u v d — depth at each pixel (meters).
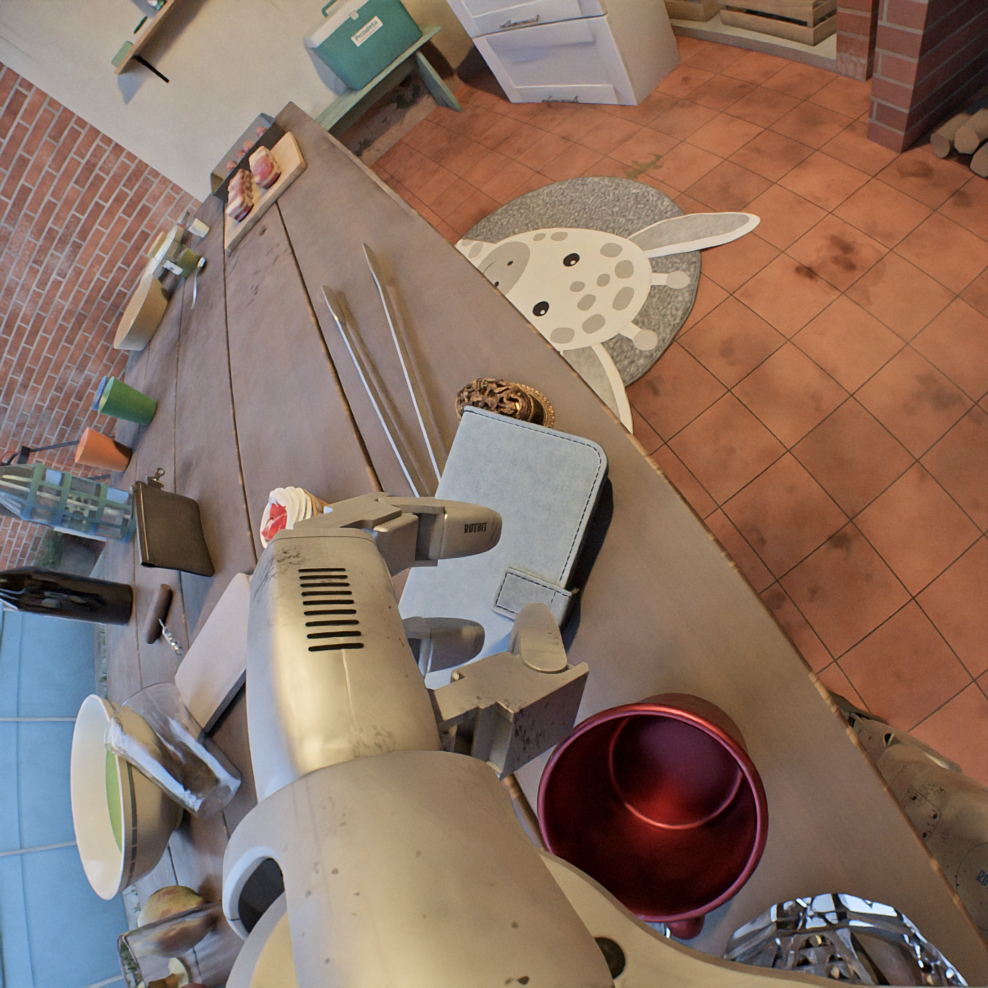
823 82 1.001
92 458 0.737
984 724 0.525
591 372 1.137
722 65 1.231
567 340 1.219
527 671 0.124
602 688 0.237
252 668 0.085
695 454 0.976
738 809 0.166
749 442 0.917
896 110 0.747
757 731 0.189
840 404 0.825
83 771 0.427
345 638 0.089
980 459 0.639
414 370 0.388
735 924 0.159
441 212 1.770
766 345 0.945
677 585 0.232
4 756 1.796
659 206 1.188
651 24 1.171
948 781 0.225
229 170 1.068
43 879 1.549
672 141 1.251
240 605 0.411
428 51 1.924
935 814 0.212
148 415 0.773
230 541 0.477
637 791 0.206
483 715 0.107
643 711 0.152
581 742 0.169
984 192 0.699
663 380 1.063
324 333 0.491
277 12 1.483
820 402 0.850
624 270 1.185
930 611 0.636
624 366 1.113
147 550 0.416
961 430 0.671
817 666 0.726
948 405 0.695
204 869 0.368
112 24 1.194
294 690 0.078
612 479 0.269
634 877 0.150
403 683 0.088
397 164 2.165
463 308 0.380
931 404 0.716
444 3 1.737
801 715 0.180
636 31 1.162
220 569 0.475
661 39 1.233
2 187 1.403
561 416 0.300
